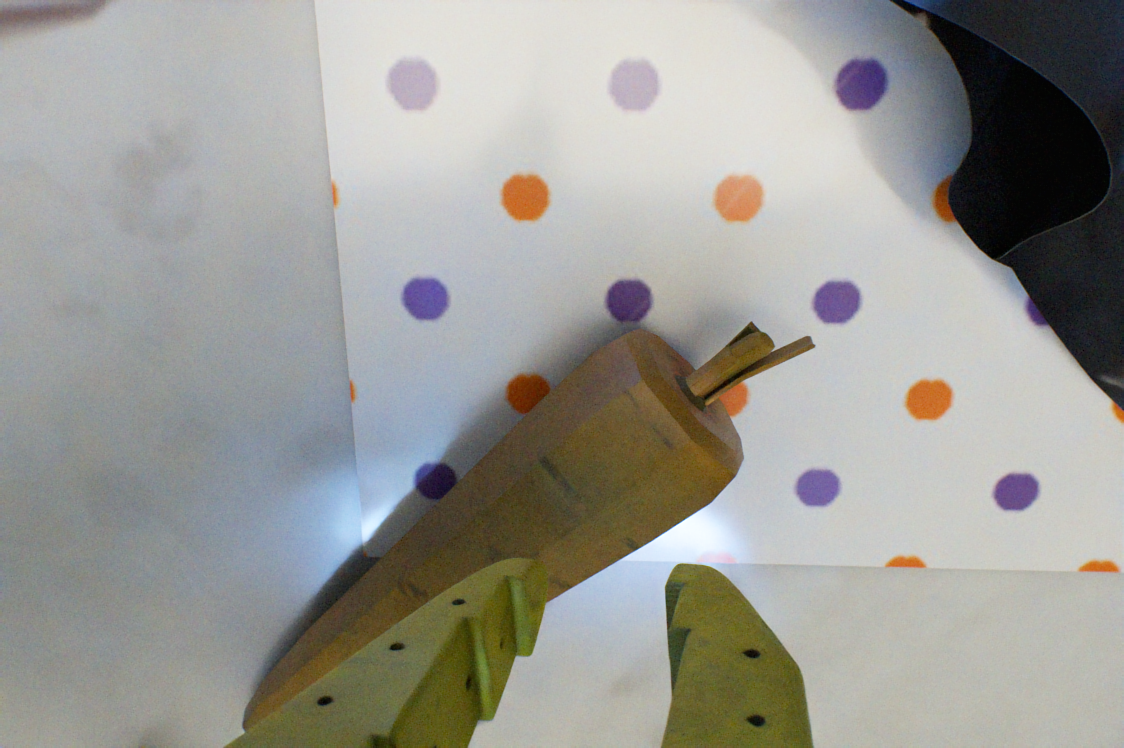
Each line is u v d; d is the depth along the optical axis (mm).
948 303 166
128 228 167
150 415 180
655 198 161
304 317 172
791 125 156
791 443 176
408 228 164
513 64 154
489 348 171
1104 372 167
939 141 156
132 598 194
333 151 160
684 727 84
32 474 185
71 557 191
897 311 167
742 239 163
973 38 111
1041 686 195
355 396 176
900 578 187
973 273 164
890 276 165
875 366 170
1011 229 148
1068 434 174
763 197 160
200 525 188
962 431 174
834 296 166
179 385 177
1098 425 173
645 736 203
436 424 177
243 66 157
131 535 189
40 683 202
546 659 197
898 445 176
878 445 176
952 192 138
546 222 163
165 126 161
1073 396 171
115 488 185
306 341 174
